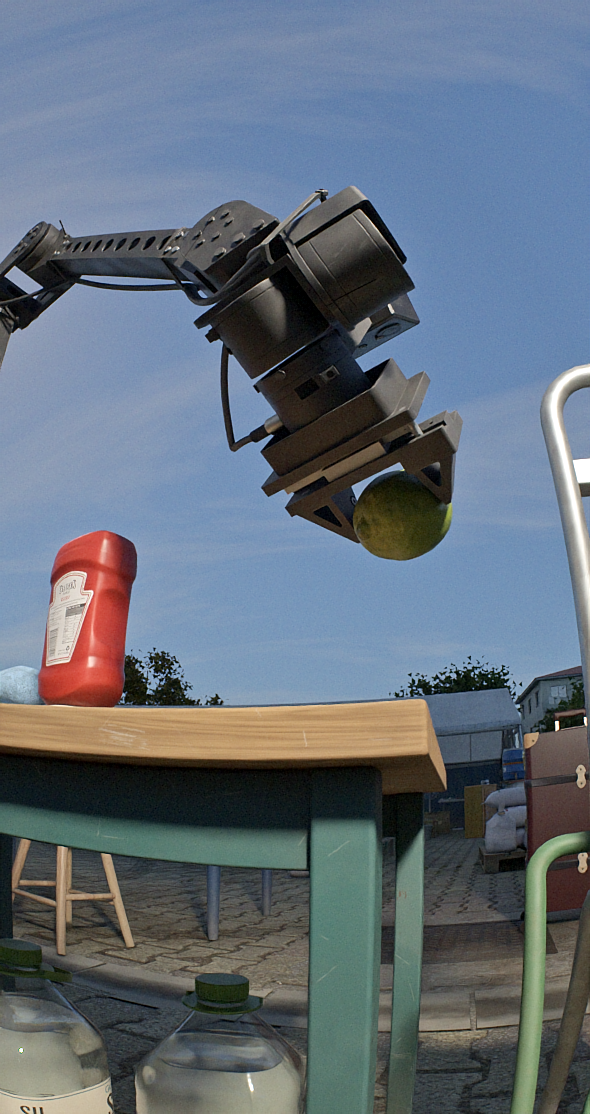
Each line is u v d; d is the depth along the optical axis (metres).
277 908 2.652
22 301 0.676
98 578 0.458
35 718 0.285
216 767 0.281
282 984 1.321
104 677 0.432
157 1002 1.085
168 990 1.198
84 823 0.286
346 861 0.245
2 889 0.677
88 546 0.471
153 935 1.820
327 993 0.218
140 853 0.273
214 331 0.336
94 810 0.288
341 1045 0.204
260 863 0.258
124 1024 0.902
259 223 0.335
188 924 2.103
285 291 0.316
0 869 0.687
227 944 1.783
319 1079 0.197
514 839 3.716
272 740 0.252
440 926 2.020
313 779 0.265
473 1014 0.974
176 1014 1.010
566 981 1.066
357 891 0.237
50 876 2.982
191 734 0.262
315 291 0.314
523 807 4.060
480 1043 0.799
